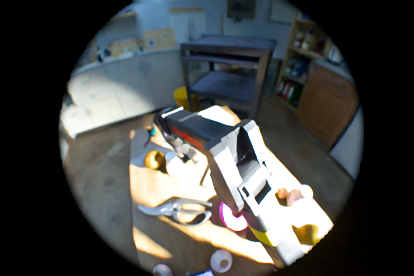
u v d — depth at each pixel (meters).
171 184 0.496
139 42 1.713
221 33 2.118
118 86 1.612
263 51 0.780
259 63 0.834
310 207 0.414
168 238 0.366
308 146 1.562
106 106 1.693
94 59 1.468
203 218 0.409
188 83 1.177
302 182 1.231
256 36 2.528
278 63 2.199
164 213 0.408
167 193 0.470
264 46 0.863
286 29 1.947
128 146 1.623
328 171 1.295
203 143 0.203
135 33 1.757
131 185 0.490
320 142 1.575
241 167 0.201
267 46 0.867
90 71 1.352
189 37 2.050
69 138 1.746
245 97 1.105
